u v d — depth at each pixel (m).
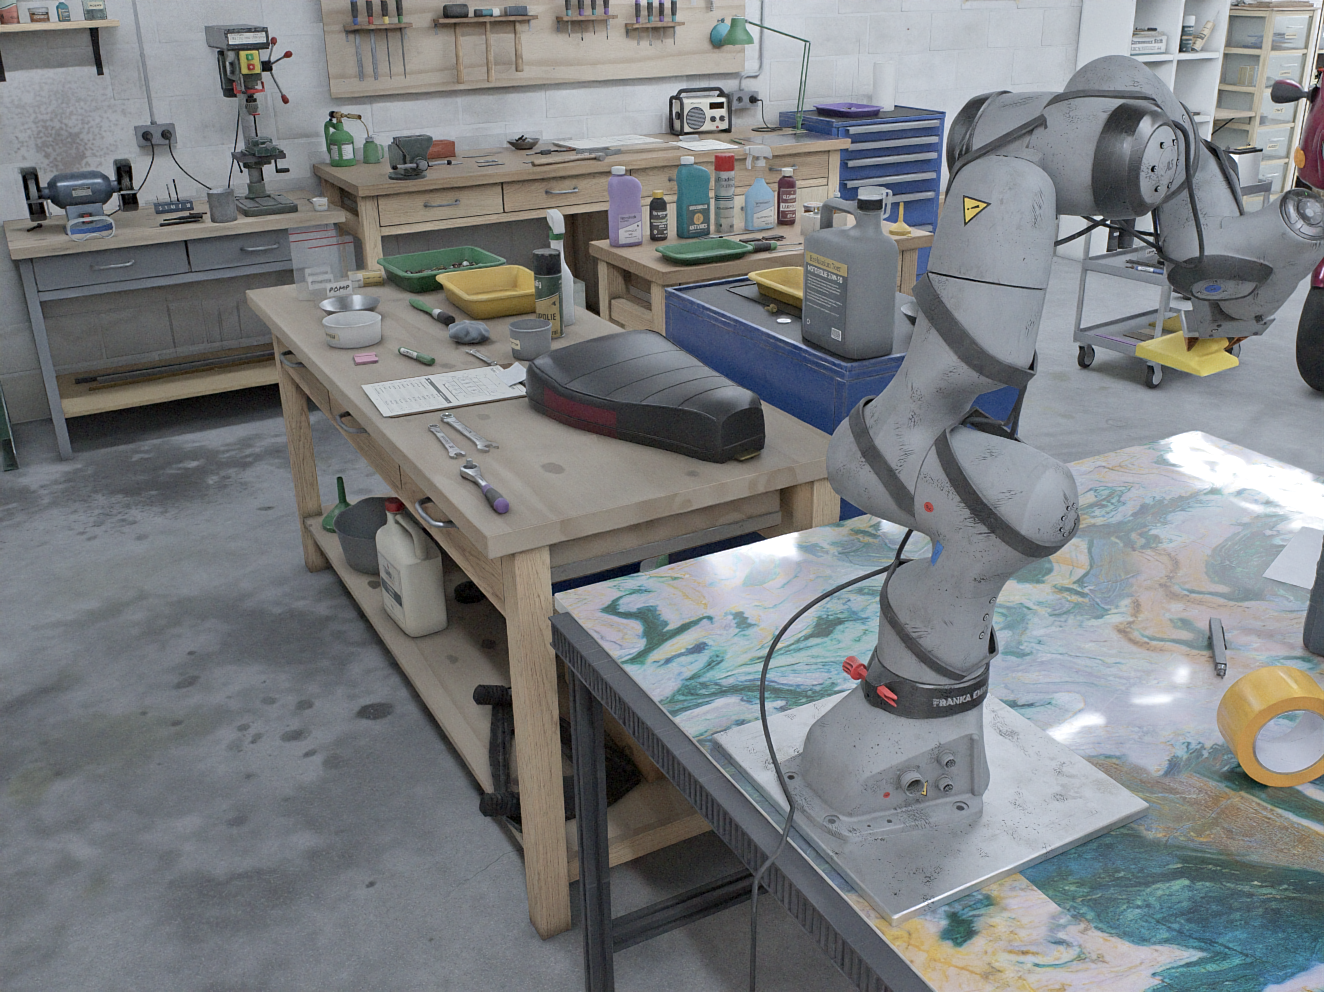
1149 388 5.016
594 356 2.353
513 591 1.946
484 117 5.341
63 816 2.561
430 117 5.225
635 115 5.684
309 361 2.737
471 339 2.768
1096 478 2.053
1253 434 4.516
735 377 2.556
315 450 4.510
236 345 5.160
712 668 1.519
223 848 2.464
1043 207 1.064
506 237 5.584
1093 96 1.104
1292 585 1.692
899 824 1.203
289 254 4.594
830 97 6.167
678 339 2.742
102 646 3.214
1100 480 2.045
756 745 1.345
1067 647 1.550
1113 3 6.557
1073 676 1.487
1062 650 1.544
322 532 3.431
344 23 4.886
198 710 2.929
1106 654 1.533
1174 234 1.415
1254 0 7.226
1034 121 1.099
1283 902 1.121
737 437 2.101
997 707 1.404
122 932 2.246
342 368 2.636
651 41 5.493
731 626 1.614
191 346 5.073
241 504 4.063
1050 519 1.069
